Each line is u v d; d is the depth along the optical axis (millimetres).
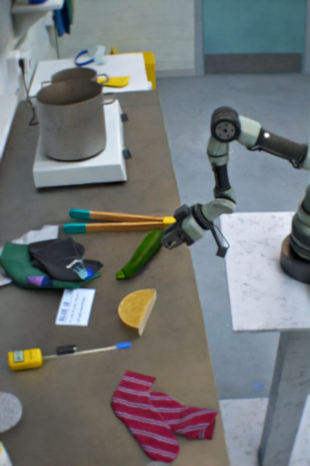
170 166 1950
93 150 1835
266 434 1909
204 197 3432
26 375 1260
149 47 4780
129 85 2655
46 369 1274
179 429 1117
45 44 3466
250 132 1252
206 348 1310
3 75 2120
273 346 2492
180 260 1561
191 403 1188
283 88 4713
